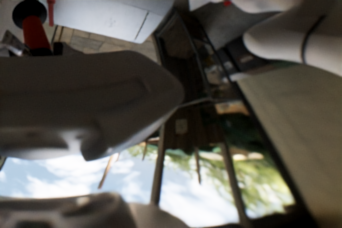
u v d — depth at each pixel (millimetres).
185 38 599
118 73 61
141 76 53
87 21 513
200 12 534
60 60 82
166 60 904
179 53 754
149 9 326
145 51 1557
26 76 67
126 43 1628
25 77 66
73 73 67
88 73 66
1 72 70
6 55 121
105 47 1916
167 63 852
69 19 548
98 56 83
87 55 86
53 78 64
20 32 422
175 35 751
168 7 269
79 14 501
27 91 55
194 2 220
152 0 296
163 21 1017
